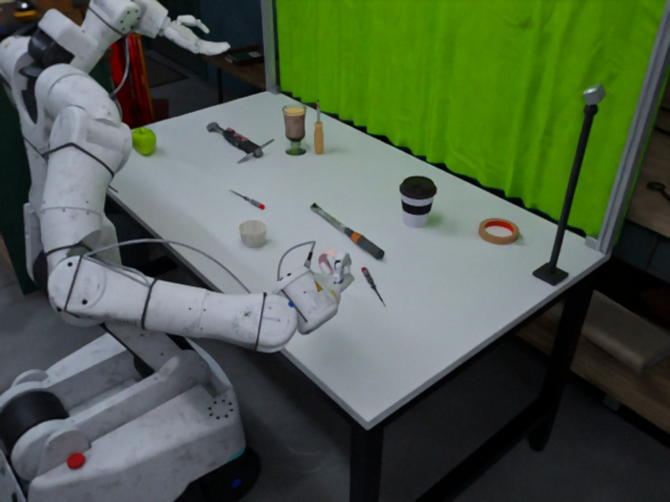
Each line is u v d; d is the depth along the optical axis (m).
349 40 2.048
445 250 1.563
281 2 2.253
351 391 1.182
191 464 1.595
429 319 1.350
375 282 1.456
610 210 1.490
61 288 0.951
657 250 1.594
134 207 1.728
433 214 1.702
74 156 1.005
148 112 3.668
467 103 1.765
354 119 2.164
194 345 1.906
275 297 0.997
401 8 1.821
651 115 1.351
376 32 1.933
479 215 1.699
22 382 1.605
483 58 1.671
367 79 2.073
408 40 1.851
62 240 0.970
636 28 1.346
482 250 1.563
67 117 1.037
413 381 1.203
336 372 1.222
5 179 2.349
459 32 1.700
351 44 2.054
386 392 1.180
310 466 1.931
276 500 1.836
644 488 1.871
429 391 1.257
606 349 1.974
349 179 1.863
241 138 2.016
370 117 2.091
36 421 1.485
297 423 2.067
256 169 1.914
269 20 2.290
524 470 1.922
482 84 1.707
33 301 2.577
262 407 2.122
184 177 1.871
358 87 2.095
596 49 1.418
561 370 1.764
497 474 1.910
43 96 1.116
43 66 1.153
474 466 1.672
